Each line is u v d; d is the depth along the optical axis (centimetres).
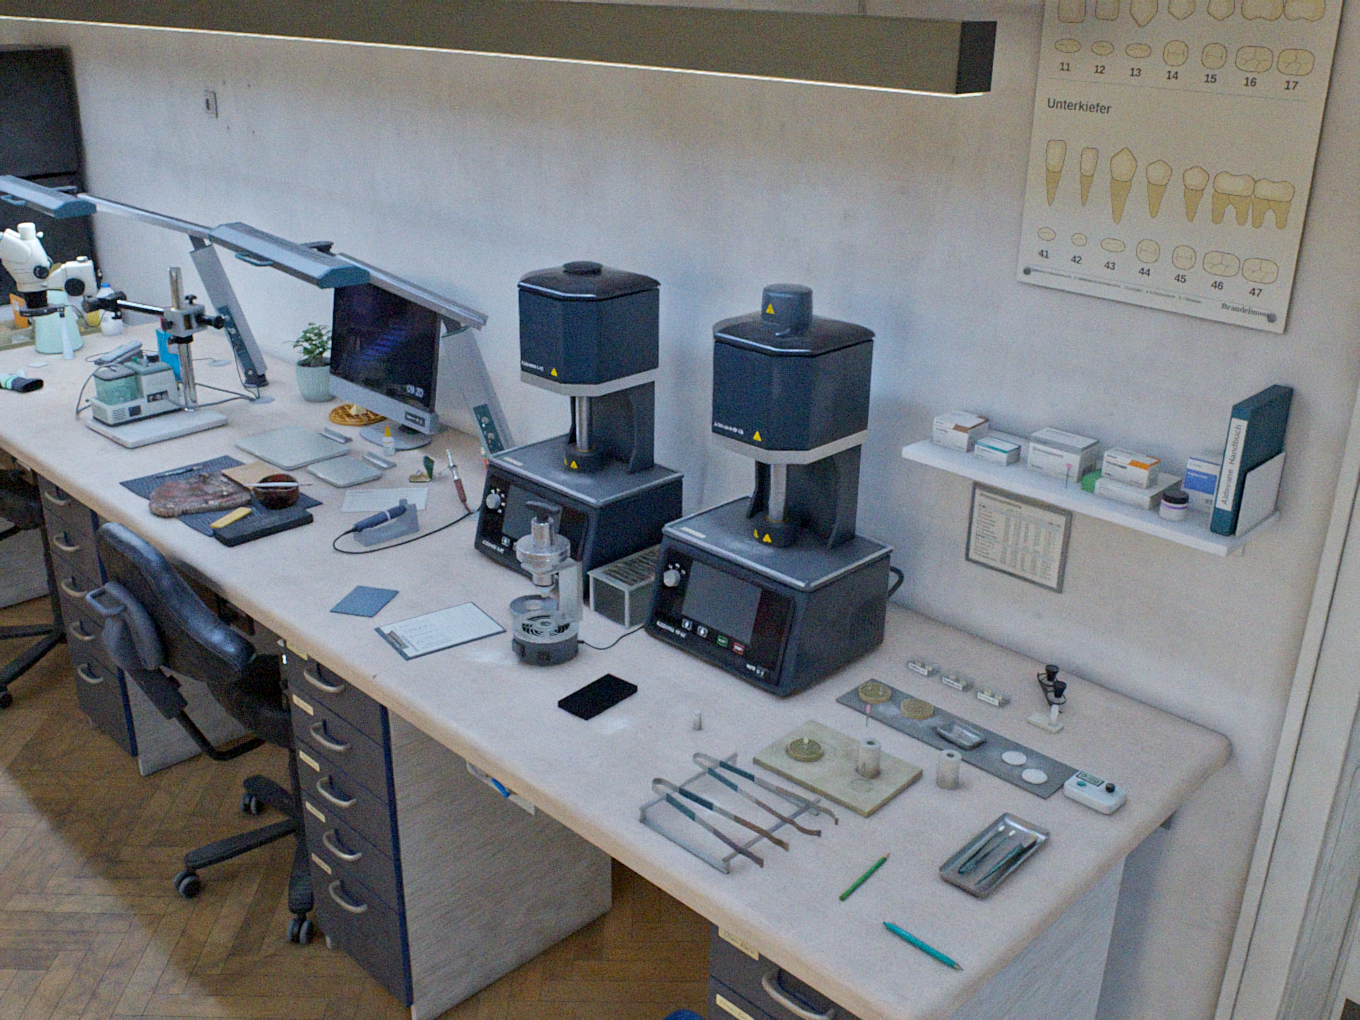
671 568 265.8
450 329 321.0
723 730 239.5
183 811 371.7
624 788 222.3
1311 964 250.5
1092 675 257.2
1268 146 206.0
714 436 251.4
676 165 299.5
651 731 238.9
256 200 439.4
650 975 314.6
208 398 414.0
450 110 352.5
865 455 283.1
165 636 289.7
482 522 304.8
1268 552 225.2
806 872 202.3
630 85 303.0
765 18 180.5
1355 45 194.1
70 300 530.3
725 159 288.7
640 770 227.3
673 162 299.9
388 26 241.6
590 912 330.2
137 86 480.2
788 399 238.8
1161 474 229.9
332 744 275.6
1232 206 212.6
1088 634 255.4
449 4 227.5
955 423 245.6
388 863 279.0
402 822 275.4
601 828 213.6
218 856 336.3
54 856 351.4
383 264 395.1
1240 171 210.2
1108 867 209.7
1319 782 227.6
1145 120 219.0
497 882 302.0
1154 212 222.2
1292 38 199.0
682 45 192.5
